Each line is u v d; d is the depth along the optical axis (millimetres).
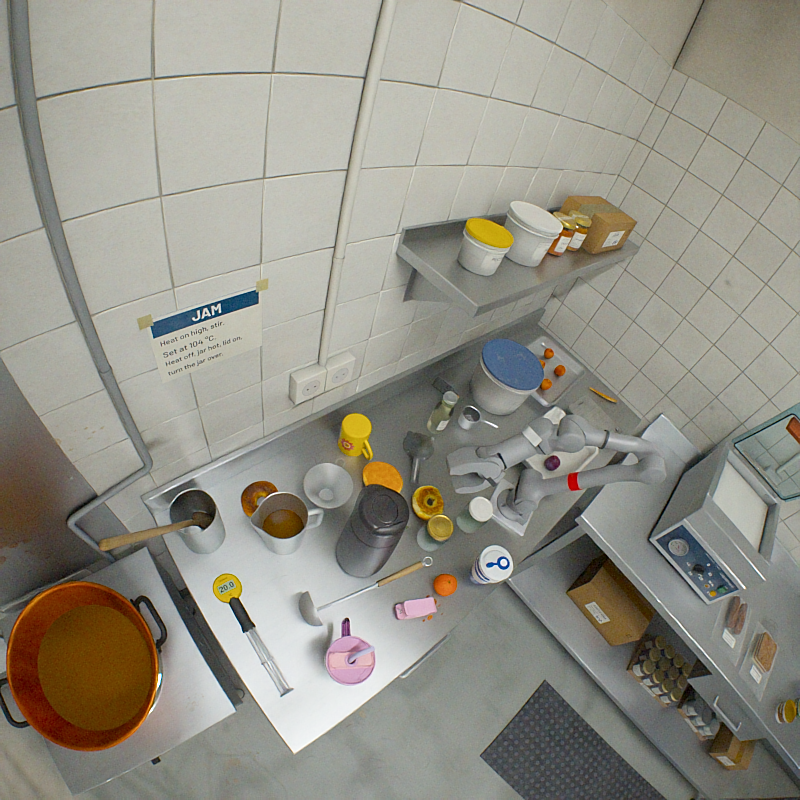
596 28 647
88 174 359
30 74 229
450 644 1622
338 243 703
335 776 1170
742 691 854
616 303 1515
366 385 1211
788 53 629
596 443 852
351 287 841
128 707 652
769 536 972
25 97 240
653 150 1147
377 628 869
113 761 596
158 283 534
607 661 1488
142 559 943
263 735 1218
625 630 1442
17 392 464
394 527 736
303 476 1084
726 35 750
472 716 1422
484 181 852
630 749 1362
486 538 1085
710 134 968
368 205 698
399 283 943
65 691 619
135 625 776
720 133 940
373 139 592
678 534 1070
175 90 357
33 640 645
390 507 761
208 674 810
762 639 961
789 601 1111
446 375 1466
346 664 656
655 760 1320
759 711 803
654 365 1478
